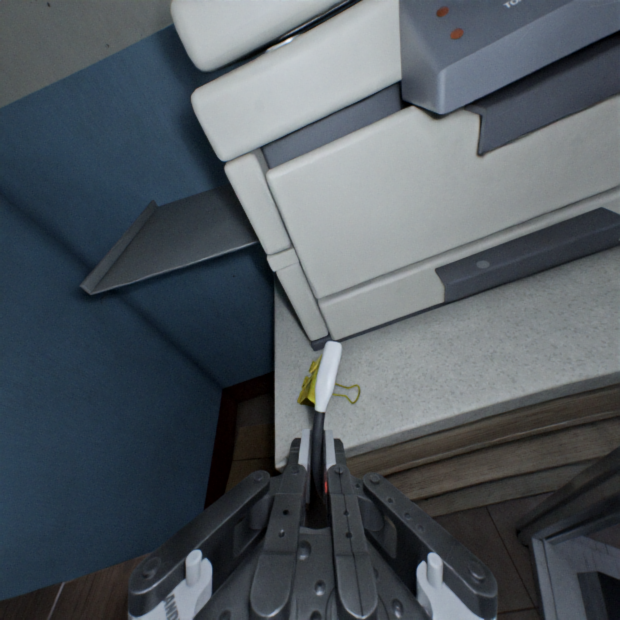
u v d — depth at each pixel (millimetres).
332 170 192
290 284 267
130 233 411
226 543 107
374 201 211
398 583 87
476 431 321
